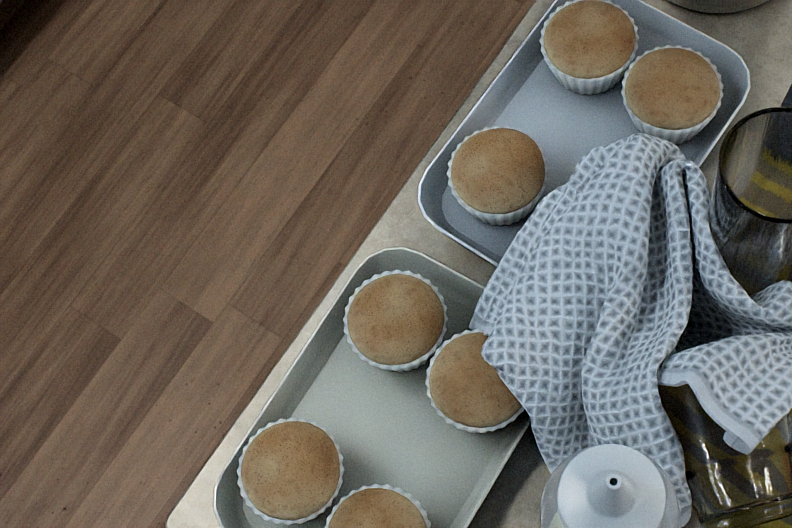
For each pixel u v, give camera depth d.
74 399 1.785
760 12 0.854
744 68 0.817
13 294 1.856
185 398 1.765
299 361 0.784
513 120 0.845
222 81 1.942
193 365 1.781
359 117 1.890
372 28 1.943
